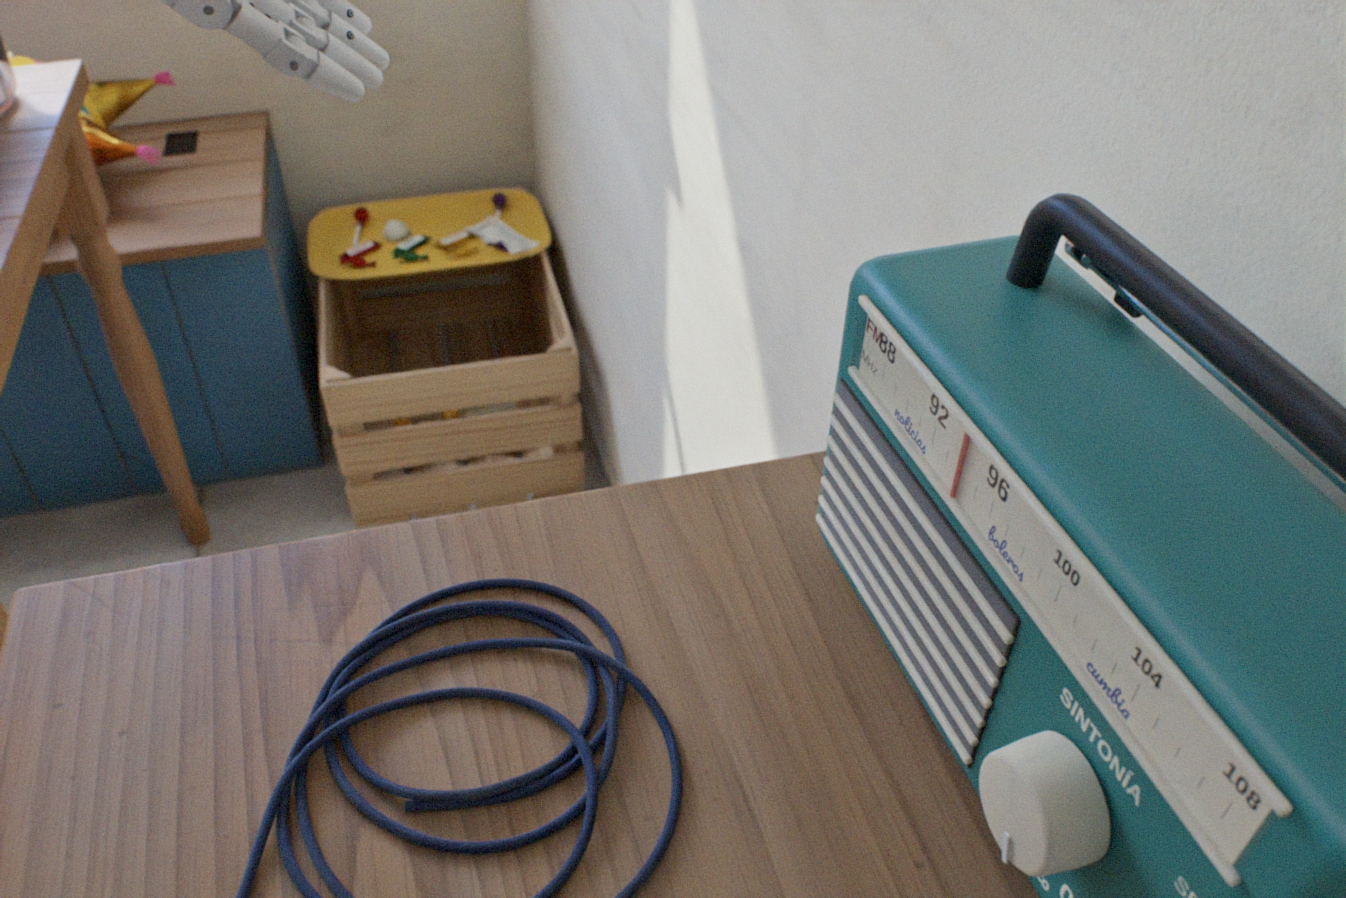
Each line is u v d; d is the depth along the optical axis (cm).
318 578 45.0
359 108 188.6
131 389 147.5
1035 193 47.7
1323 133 32.2
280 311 162.7
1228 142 36.1
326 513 175.4
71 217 129.8
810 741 39.9
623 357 149.8
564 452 175.4
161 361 162.1
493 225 190.1
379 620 43.5
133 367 145.3
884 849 36.7
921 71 55.7
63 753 38.2
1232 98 35.5
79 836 35.8
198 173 165.5
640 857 36.2
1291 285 34.5
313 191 195.7
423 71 187.7
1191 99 37.4
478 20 184.8
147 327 157.9
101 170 165.6
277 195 178.6
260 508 175.7
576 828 36.9
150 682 40.7
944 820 37.6
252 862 35.0
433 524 47.7
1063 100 44.6
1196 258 38.6
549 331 189.7
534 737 39.6
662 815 37.4
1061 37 43.9
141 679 40.8
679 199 106.9
